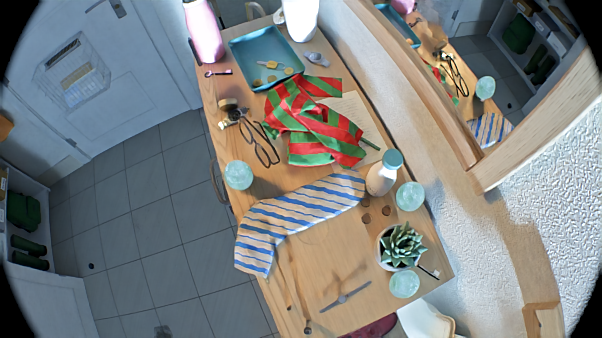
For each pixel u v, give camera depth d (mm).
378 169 482
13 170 1165
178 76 1459
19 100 885
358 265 510
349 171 557
